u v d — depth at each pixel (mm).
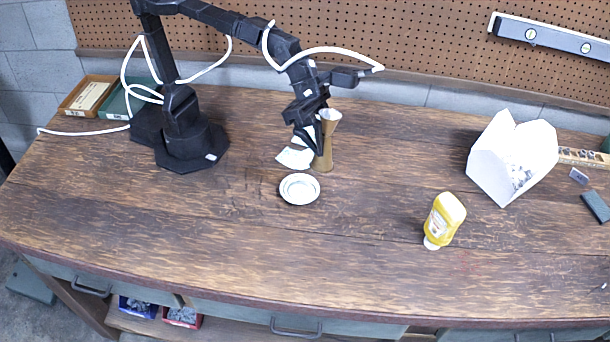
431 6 954
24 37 1170
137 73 1251
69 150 1010
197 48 1139
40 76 1301
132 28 1105
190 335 1345
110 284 879
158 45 812
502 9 921
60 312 1515
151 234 833
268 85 1231
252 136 1074
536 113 1158
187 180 952
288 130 1097
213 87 1235
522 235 864
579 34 917
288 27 1058
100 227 836
